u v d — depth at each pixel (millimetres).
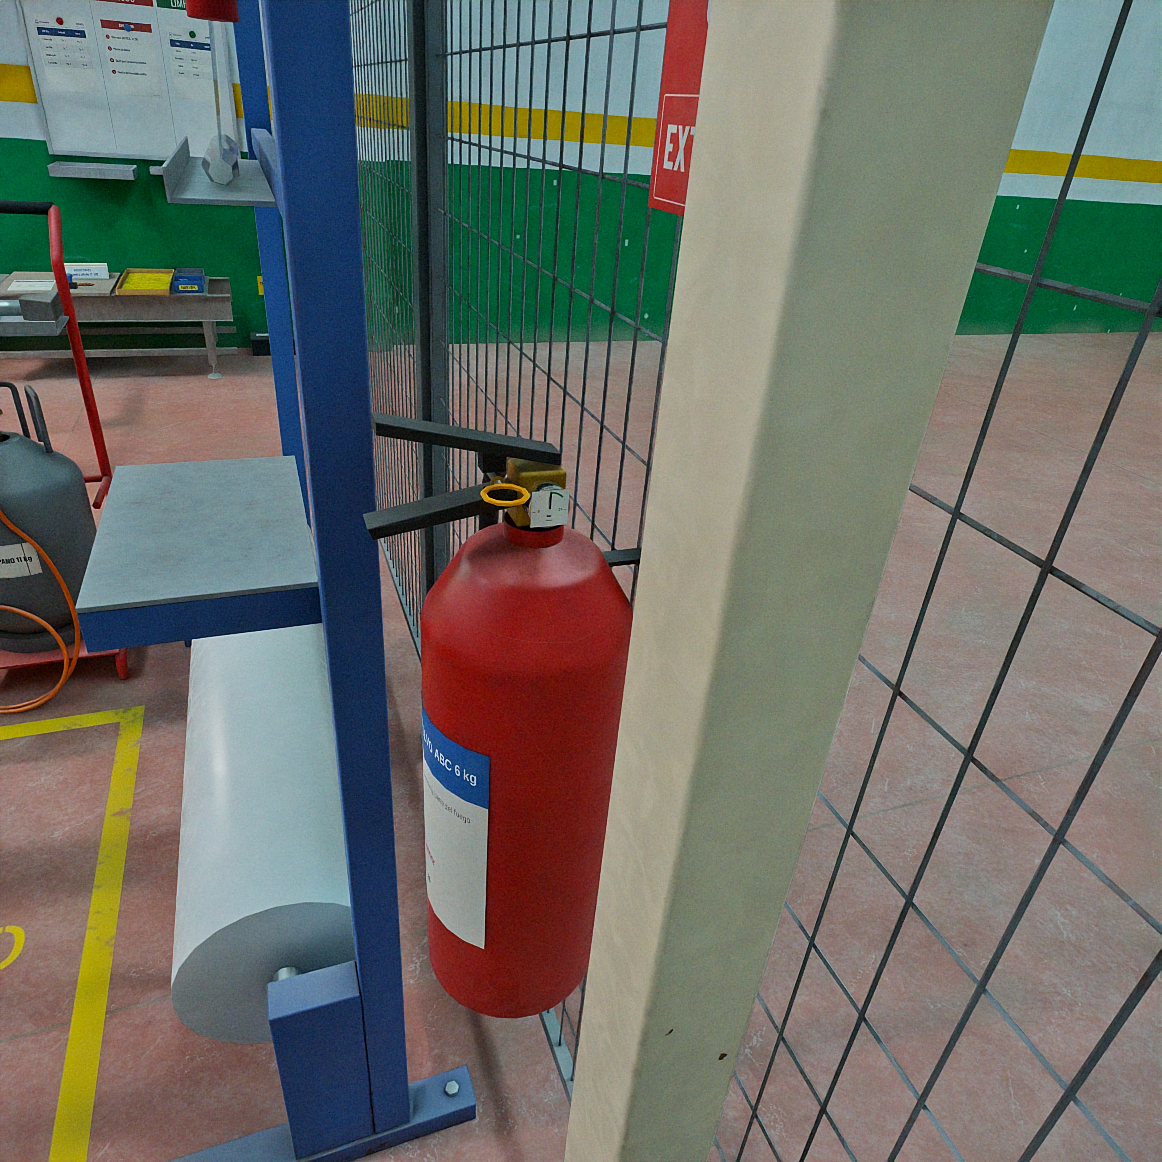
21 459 1778
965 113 224
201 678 1422
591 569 526
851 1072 1296
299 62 508
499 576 508
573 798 570
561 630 507
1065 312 6656
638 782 377
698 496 293
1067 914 1596
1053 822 1812
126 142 3972
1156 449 4217
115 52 3794
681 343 291
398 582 2176
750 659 303
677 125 486
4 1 3593
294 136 526
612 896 429
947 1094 1277
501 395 4204
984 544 3055
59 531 1832
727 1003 427
